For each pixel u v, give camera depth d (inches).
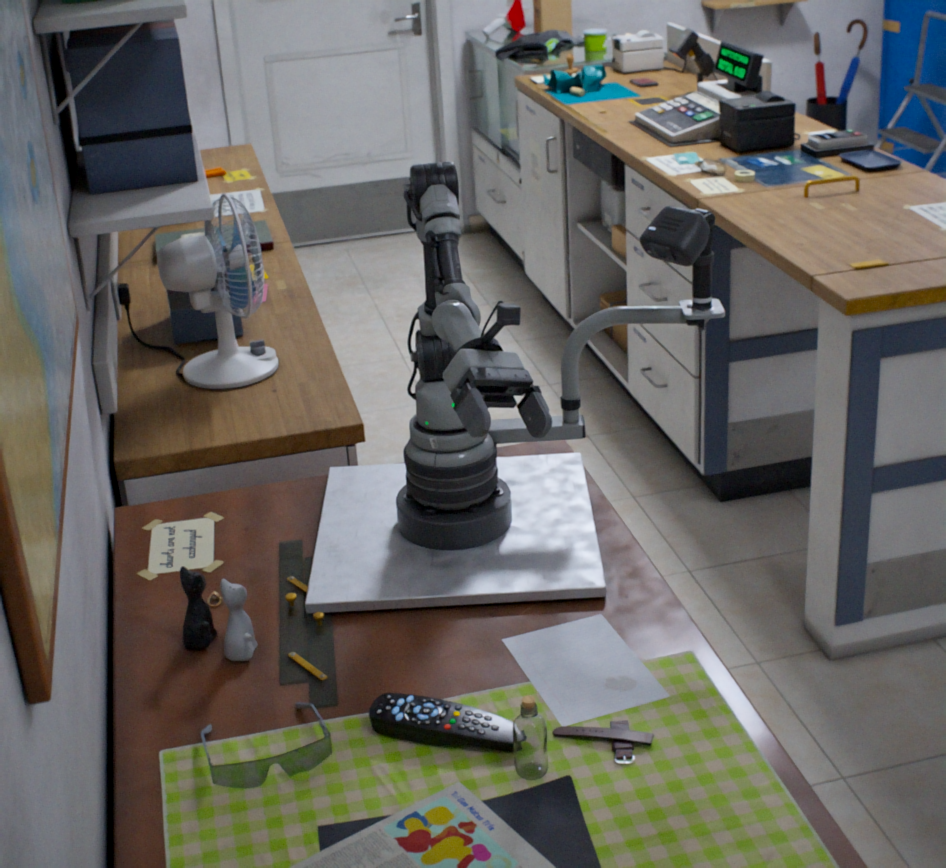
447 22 245.96
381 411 189.25
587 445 175.58
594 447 174.93
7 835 39.03
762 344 152.45
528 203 214.41
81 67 95.16
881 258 123.43
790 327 152.80
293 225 258.79
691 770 62.75
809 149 157.51
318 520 86.95
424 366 78.00
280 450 99.29
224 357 109.23
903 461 122.97
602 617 74.76
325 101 251.27
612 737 64.68
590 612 75.38
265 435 99.08
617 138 170.52
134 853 60.05
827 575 128.01
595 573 77.34
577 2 250.40
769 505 158.24
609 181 173.40
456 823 60.49
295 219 258.43
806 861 56.92
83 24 86.99
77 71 95.20
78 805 54.96
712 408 154.14
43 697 45.83
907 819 109.52
